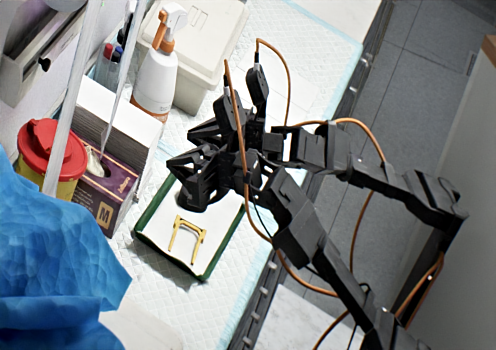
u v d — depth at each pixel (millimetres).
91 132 3069
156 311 2842
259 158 2296
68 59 3129
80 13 2631
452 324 4302
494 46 4197
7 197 2030
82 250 2027
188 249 3020
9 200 2030
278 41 3829
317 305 4696
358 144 5537
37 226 1987
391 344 2309
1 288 1950
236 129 2272
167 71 3207
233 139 2294
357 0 4181
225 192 2339
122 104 3116
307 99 3653
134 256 2947
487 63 4221
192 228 3060
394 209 5284
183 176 2355
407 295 2769
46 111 3101
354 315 2275
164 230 3040
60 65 3079
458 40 6515
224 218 3144
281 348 2975
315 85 3724
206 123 2632
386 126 5713
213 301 2927
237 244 3099
